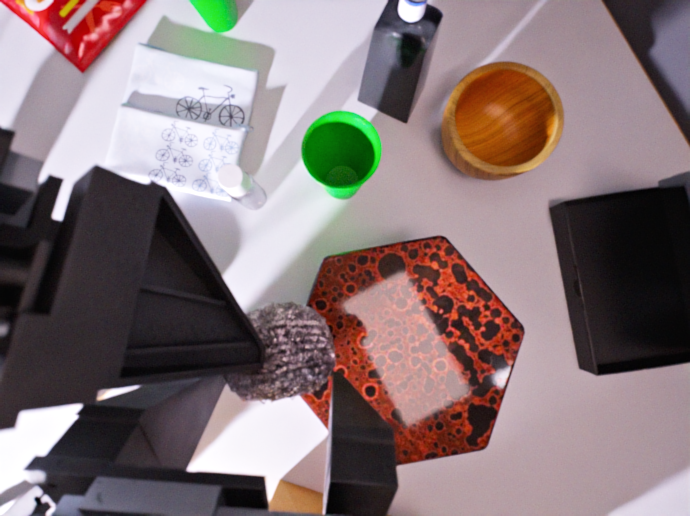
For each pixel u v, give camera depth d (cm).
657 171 39.6
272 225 39.6
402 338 30.1
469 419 29.6
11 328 7.1
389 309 30.2
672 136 39.8
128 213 8.6
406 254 30.5
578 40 40.6
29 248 8.6
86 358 7.6
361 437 11.0
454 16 40.9
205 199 39.8
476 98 37.6
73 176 40.1
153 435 11.8
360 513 11.2
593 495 37.6
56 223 13.5
